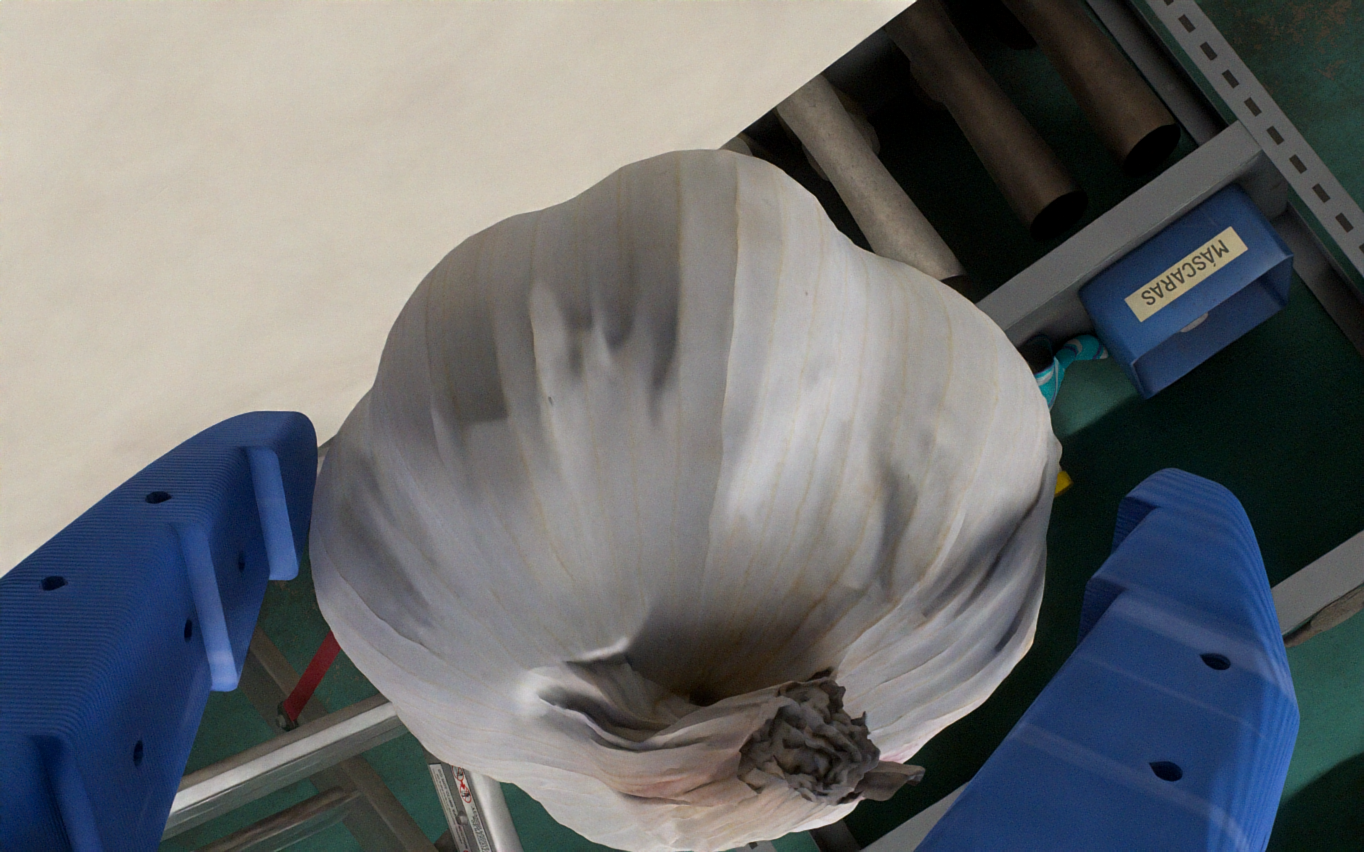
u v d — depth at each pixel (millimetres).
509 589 104
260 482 120
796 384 104
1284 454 2080
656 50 397
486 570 104
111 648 100
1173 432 2123
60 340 366
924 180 2259
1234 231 1823
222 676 117
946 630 108
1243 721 93
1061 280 1846
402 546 109
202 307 386
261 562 122
